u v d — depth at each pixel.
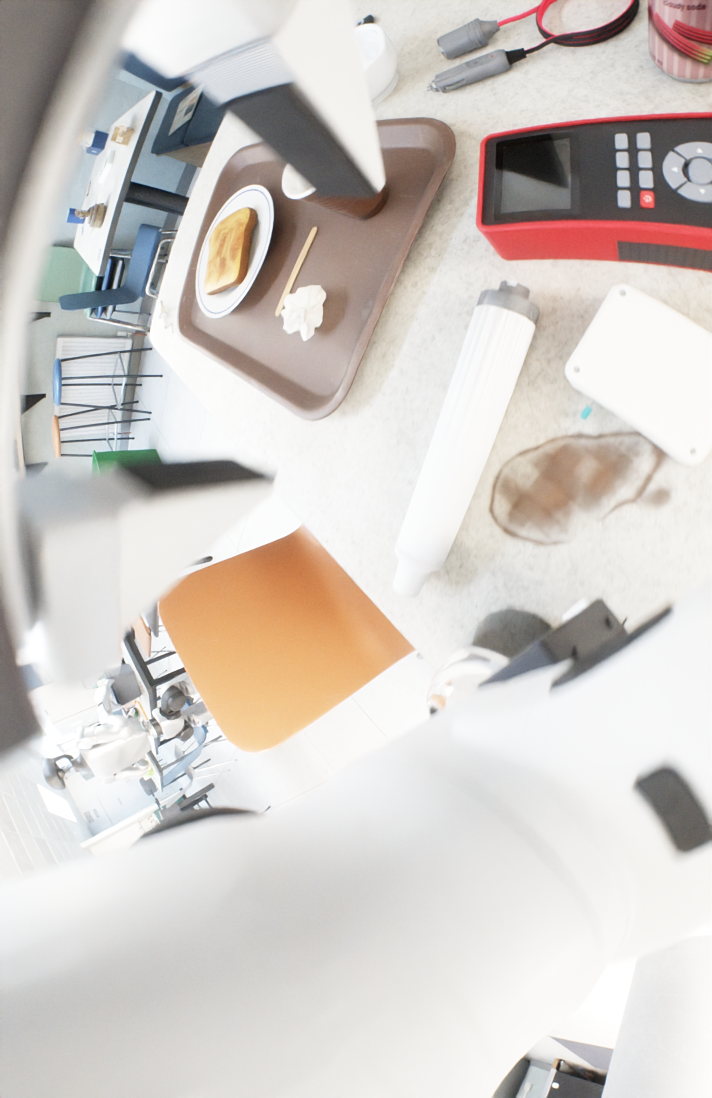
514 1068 1.595
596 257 0.160
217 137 0.345
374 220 0.247
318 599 0.796
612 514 0.208
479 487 0.265
